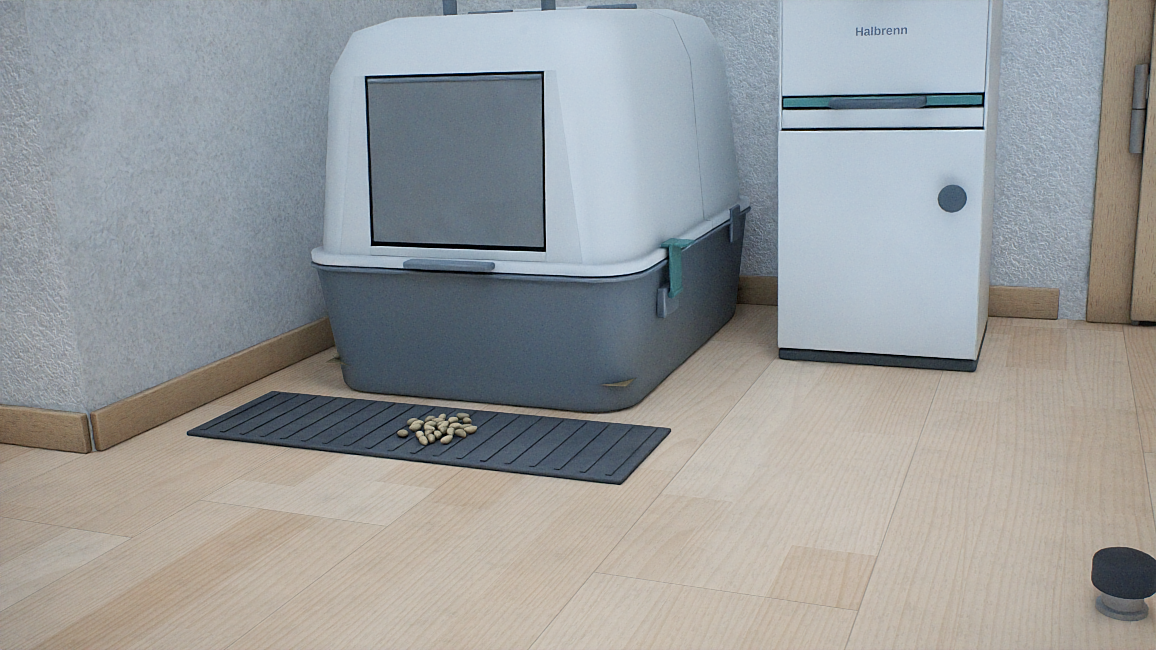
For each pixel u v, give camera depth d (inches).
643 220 46.89
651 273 47.22
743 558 34.18
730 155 58.94
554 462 41.89
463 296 47.88
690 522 36.81
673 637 29.92
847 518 36.61
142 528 38.13
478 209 65.48
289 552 35.87
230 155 52.10
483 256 47.14
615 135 45.22
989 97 48.50
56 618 32.31
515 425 46.02
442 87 59.54
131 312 47.05
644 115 47.16
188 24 49.13
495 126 65.07
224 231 52.03
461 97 61.58
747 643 29.48
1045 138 57.37
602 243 45.41
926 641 29.22
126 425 46.63
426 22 48.12
